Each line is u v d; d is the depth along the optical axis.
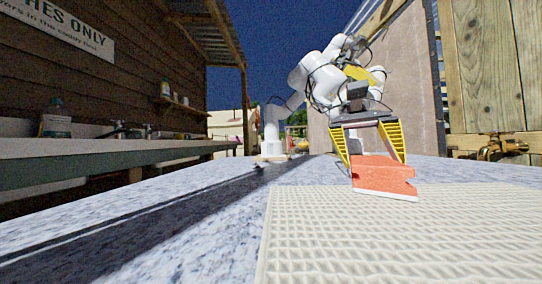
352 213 0.135
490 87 0.438
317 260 0.084
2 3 0.450
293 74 0.493
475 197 0.154
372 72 0.560
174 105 1.130
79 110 0.635
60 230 0.129
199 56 1.715
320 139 2.225
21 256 0.098
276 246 0.097
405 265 0.078
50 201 0.543
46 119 0.498
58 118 0.523
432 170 0.289
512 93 0.395
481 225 0.107
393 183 0.160
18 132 0.468
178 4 1.068
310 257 0.086
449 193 0.168
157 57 1.080
